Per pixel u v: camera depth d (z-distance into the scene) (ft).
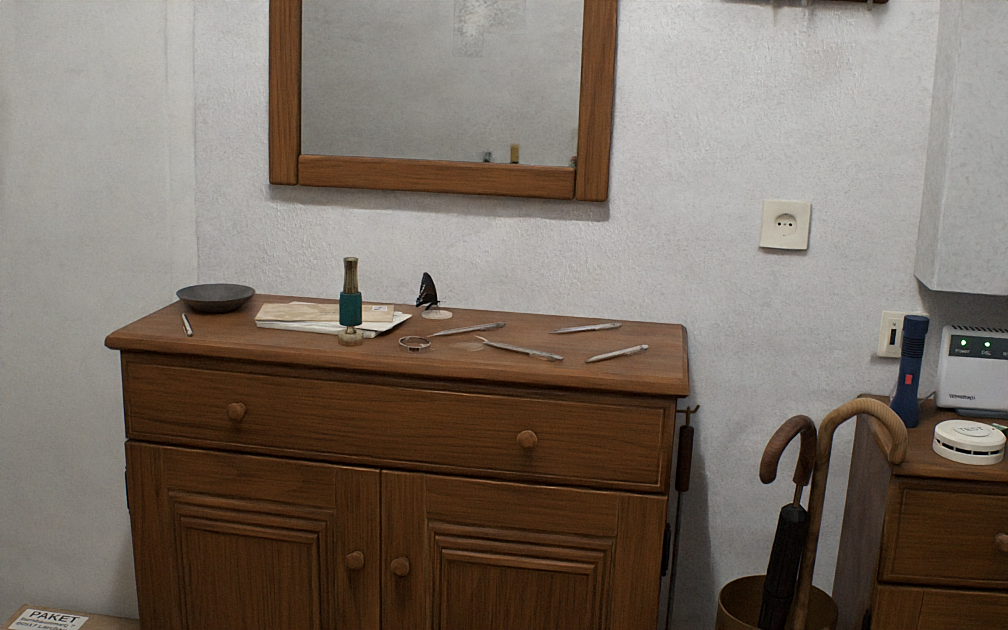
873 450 5.238
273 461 5.202
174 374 5.181
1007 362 5.309
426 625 5.292
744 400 5.898
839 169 5.526
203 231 6.183
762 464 4.586
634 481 4.928
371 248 6.041
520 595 5.122
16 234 6.301
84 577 6.807
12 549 6.859
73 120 6.066
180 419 5.234
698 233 5.726
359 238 6.039
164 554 5.439
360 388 5.035
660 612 6.279
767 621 5.202
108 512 6.651
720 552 6.129
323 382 5.059
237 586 5.374
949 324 5.615
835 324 5.718
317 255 6.103
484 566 5.116
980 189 4.981
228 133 6.020
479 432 4.989
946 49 5.081
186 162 6.053
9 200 6.256
